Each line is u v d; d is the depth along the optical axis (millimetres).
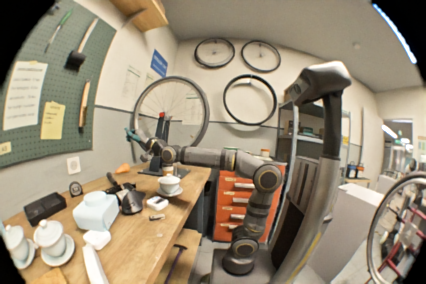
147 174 804
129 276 152
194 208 1298
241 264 380
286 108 1321
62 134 320
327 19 385
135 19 456
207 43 1318
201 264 980
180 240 1063
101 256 168
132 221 333
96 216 219
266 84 1254
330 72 122
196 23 989
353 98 1151
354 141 1283
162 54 1082
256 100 1409
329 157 190
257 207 368
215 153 379
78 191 366
